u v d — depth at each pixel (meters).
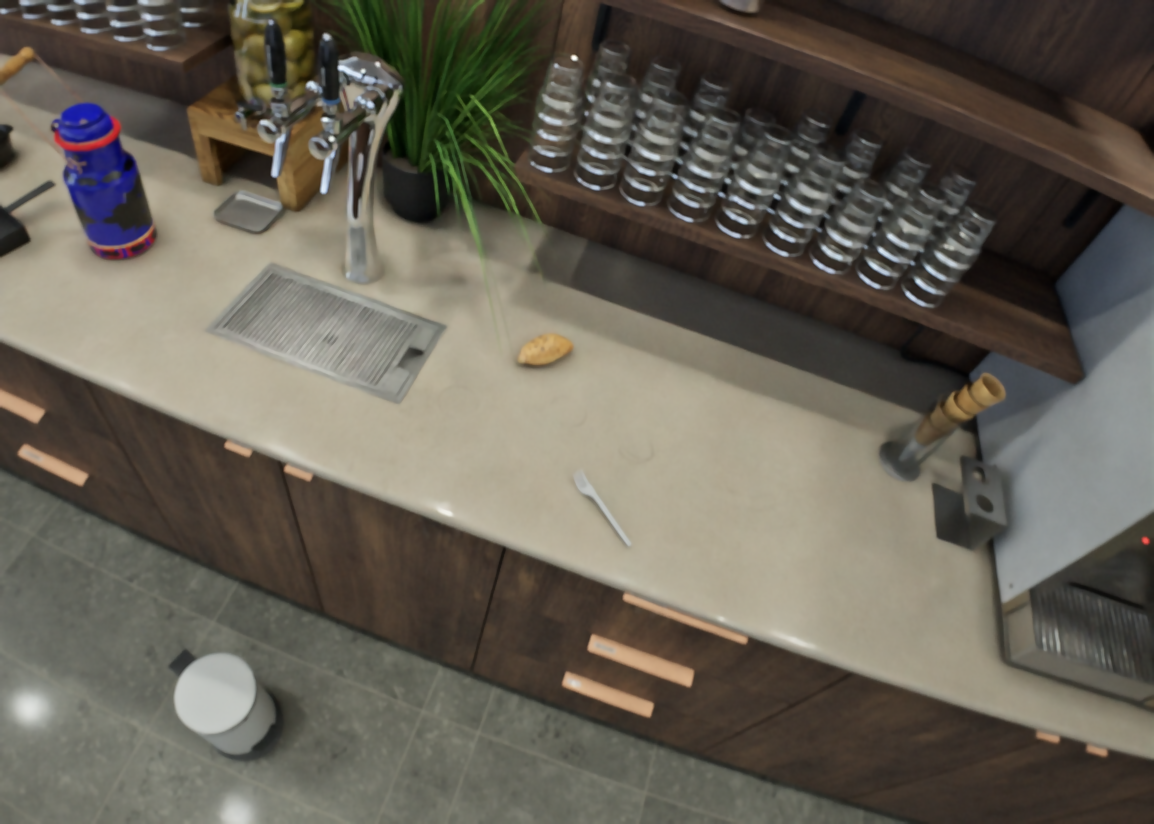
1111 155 0.856
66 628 1.568
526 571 1.093
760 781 1.672
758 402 1.266
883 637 1.000
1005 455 1.186
